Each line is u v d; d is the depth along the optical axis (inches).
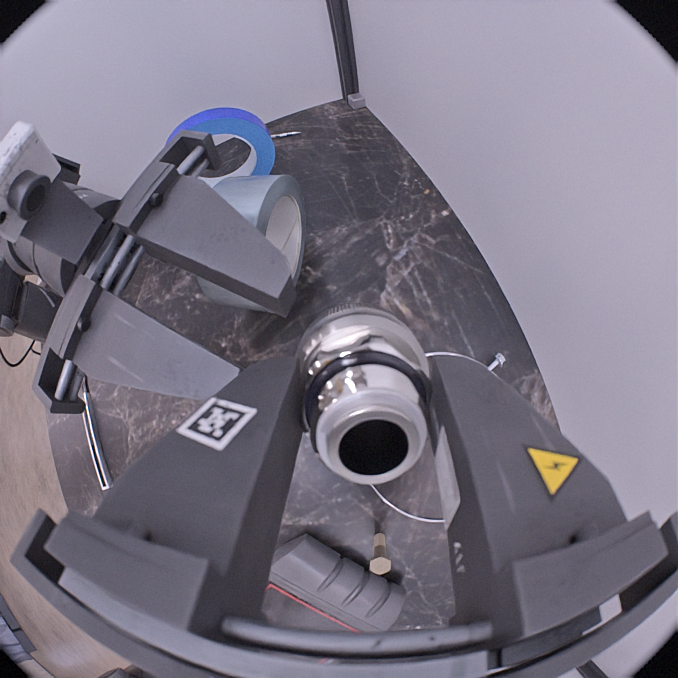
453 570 2.11
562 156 4.44
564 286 6.60
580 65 2.13
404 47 6.82
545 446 2.19
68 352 3.66
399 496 9.22
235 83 10.52
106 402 11.42
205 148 4.80
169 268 12.33
